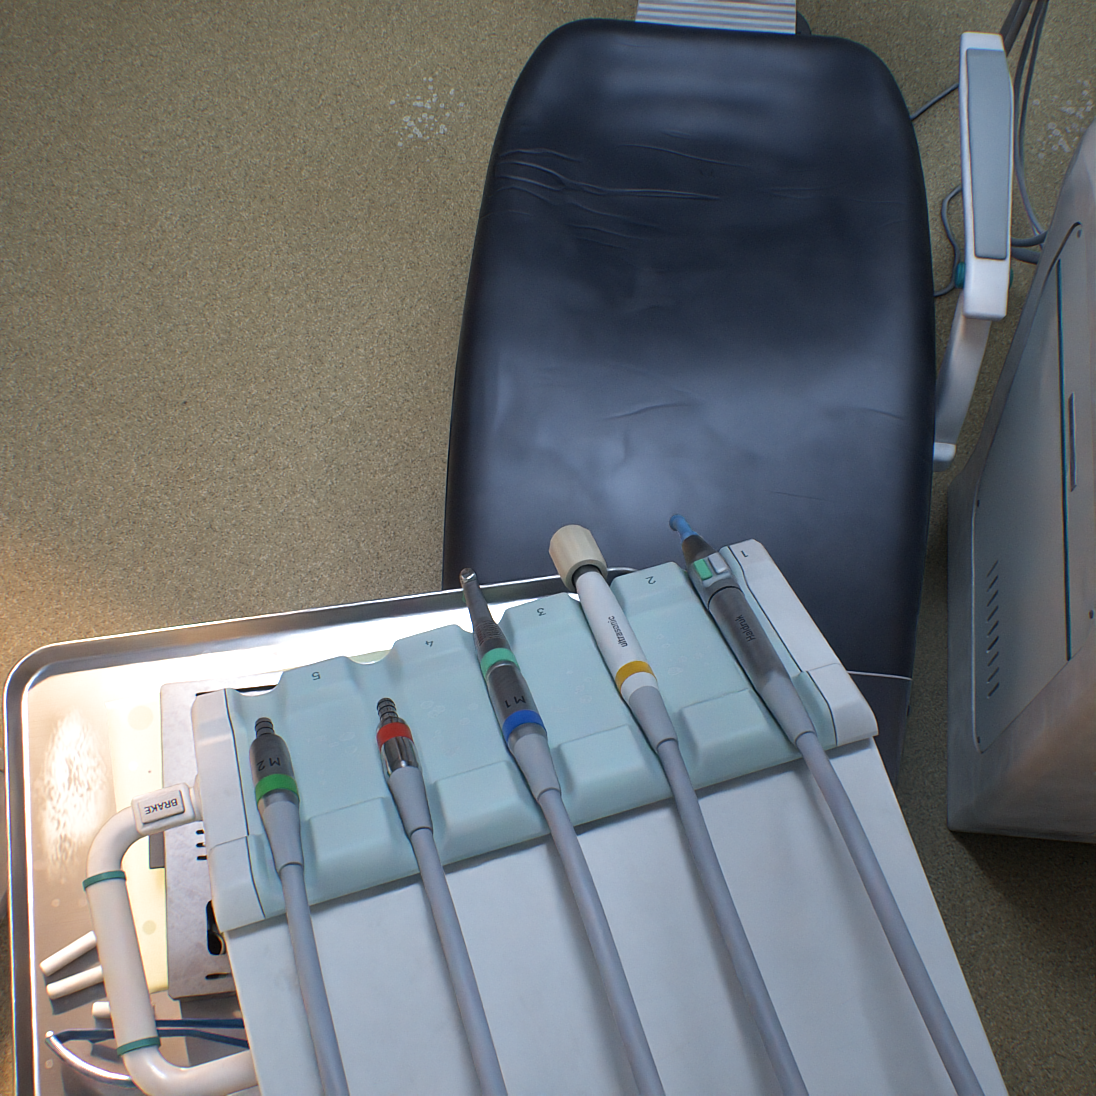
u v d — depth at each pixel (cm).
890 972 81.8
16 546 211.0
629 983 81.4
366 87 237.3
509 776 83.8
